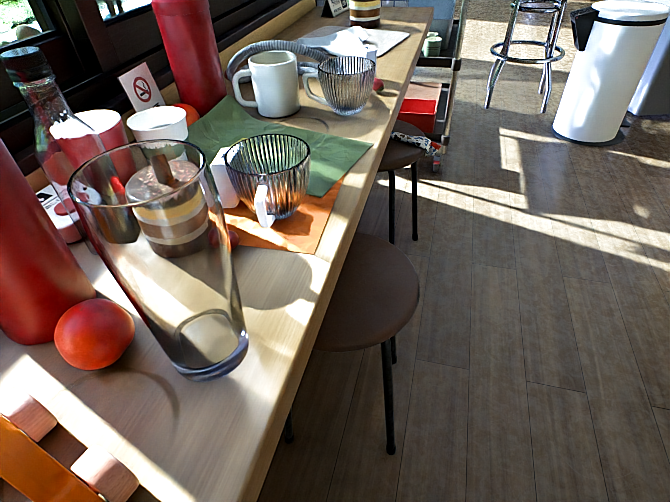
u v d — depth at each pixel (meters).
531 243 1.539
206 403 0.309
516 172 1.921
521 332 1.236
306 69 0.846
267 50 0.680
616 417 1.029
